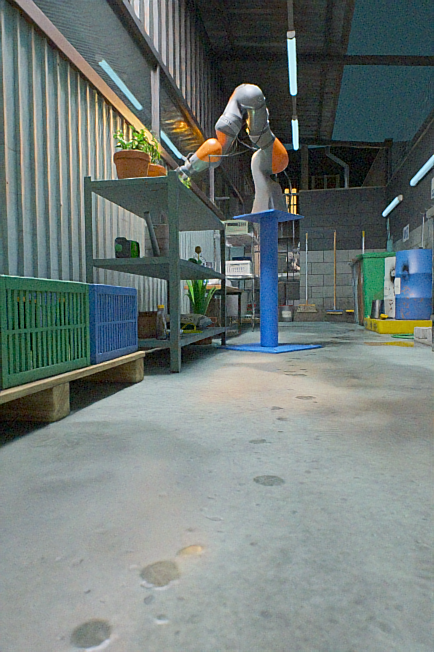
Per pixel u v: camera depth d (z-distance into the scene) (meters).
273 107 6.562
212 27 4.761
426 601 0.444
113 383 1.716
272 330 2.983
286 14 4.413
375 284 5.495
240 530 0.588
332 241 7.668
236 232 4.932
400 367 2.075
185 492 0.709
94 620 0.422
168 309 3.249
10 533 0.585
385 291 5.080
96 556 0.530
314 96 6.078
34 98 1.734
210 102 5.089
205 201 4.698
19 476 0.782
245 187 8.437
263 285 2.984
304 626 0.411
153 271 2.383
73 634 0.404
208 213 2.594
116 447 0.938
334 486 0.727
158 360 2.426
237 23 4.658
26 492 0.714
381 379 1.751
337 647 0.386
